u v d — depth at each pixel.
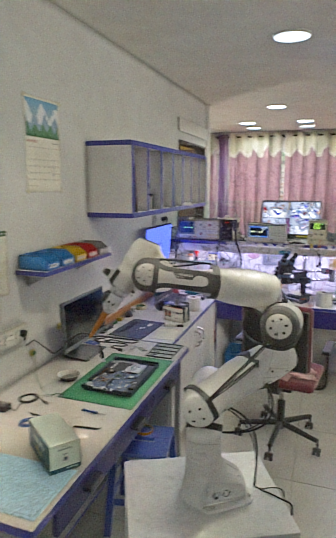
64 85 2.391
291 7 2.296
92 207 2.677
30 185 2.165
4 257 2.018
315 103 5.044
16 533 1.241
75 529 2.221
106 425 1.759
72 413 1.850
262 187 7.684
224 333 4.052
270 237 3.738
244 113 5.779
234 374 1.174
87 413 1.850
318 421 3.236
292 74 3.706
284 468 2.702
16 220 2.084
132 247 1.397
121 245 3.185
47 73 2.243
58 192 2.397
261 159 7.698
